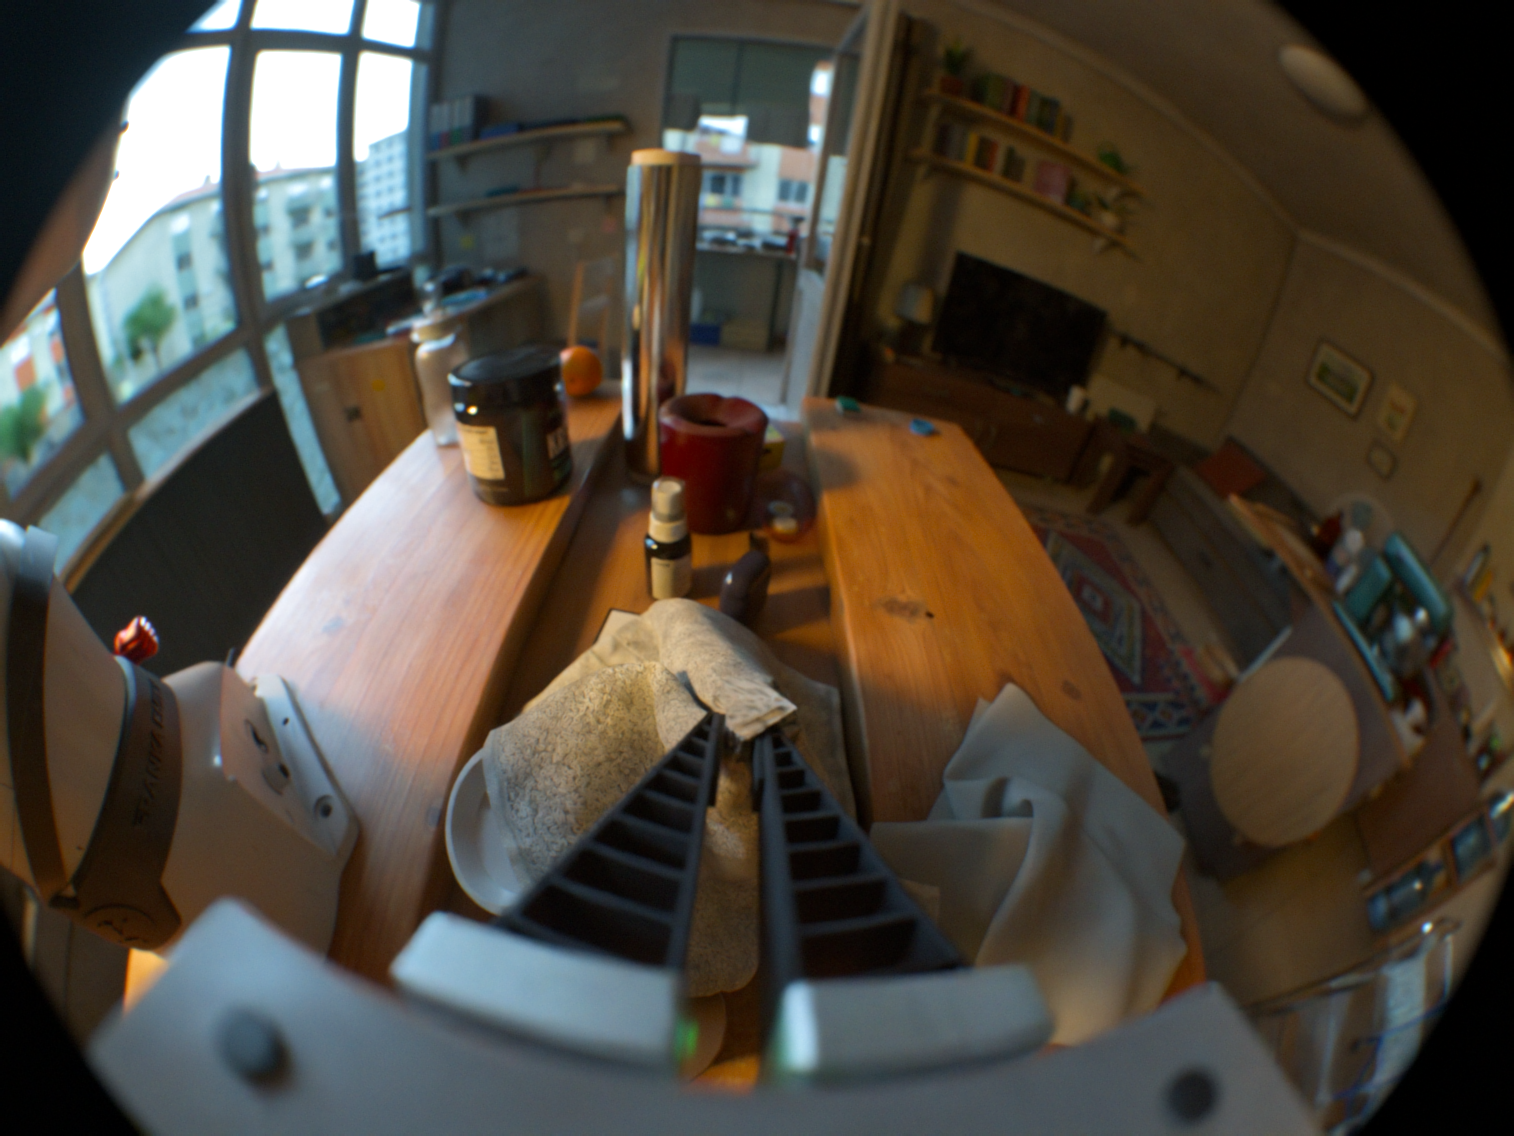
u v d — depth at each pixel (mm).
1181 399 2170
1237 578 1682
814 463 498
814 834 85
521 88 1162
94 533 355
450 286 1620
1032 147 1321
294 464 1117
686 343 392
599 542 415
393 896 166
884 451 529
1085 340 1903
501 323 2063
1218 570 1790
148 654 98
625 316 364
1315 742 593
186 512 675
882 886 67
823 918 66
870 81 838
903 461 518
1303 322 1230
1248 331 1657
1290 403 1550
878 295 2052
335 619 274
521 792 136
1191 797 1038
